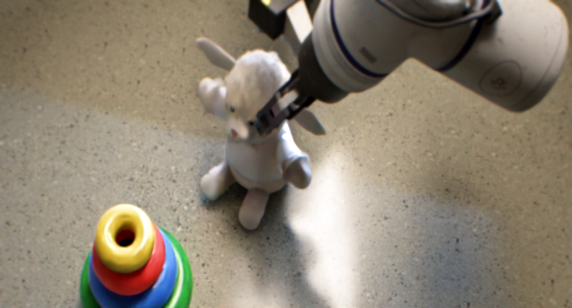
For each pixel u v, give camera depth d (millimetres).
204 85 962
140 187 1017
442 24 616
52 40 1112
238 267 976
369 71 698
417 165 1059
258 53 882
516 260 1005
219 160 1042
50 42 1110
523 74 683
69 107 1064
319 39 713
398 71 1127
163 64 1106
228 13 1154
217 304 953
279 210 1015
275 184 985
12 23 1120
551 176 1065
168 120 1065
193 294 956
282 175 932
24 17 1126
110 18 1136
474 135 1086
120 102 1073
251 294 961
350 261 989
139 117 1064
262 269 977
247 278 970
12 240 972
